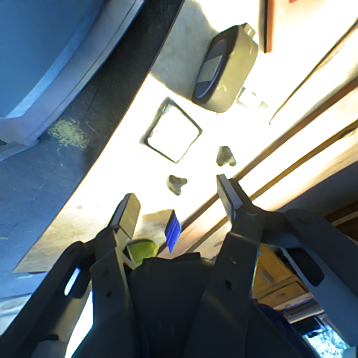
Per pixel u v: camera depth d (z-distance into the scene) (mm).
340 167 431
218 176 105
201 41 198
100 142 1012
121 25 666
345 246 55
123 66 831
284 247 73
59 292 72
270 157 336
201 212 397
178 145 265
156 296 56
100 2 593
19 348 60
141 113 222
